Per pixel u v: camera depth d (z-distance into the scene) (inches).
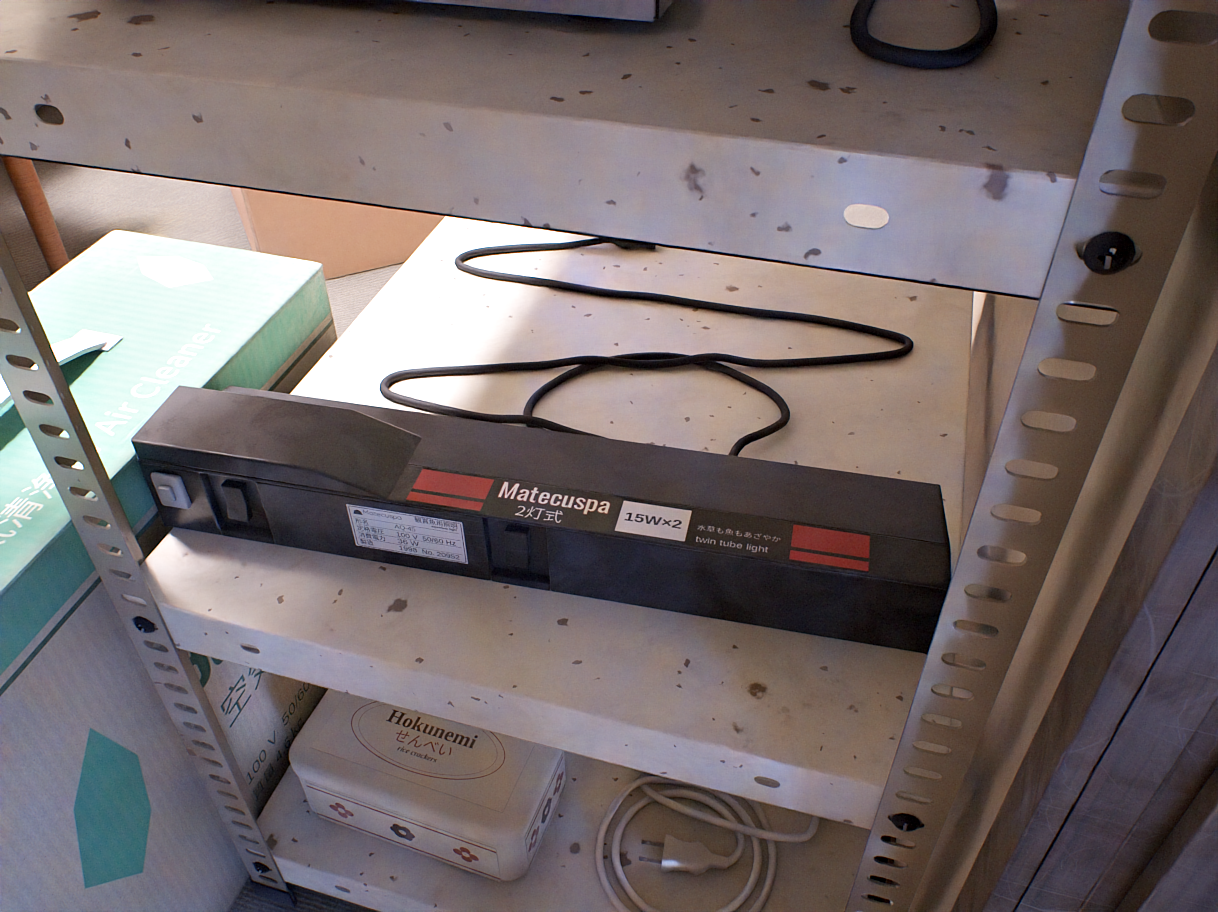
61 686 22.44
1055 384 12.35
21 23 15.12
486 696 20.73
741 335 29.98
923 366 28.73
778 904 28.52
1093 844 12.97
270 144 13.60
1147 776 11.85
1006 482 13.48
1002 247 11.53
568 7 14.02
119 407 24.56
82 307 27.89
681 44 14.01
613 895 28.54
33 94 14.23
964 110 12.21
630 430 26.70
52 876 23.21
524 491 21.86
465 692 20.87
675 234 12.67
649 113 12.20
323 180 13.72
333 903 31.63
